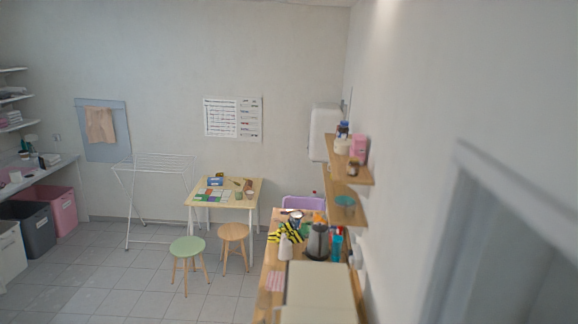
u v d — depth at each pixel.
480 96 0.764
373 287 1.633
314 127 2.952
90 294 2.997
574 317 1.387
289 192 3.871
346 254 2.290
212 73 3.388
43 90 3.519
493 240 1.489
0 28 3.301
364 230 1.916
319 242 2.097
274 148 3.671
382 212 1.547
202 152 3.720
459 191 0.828
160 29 3.248
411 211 1.165
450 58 0.931
